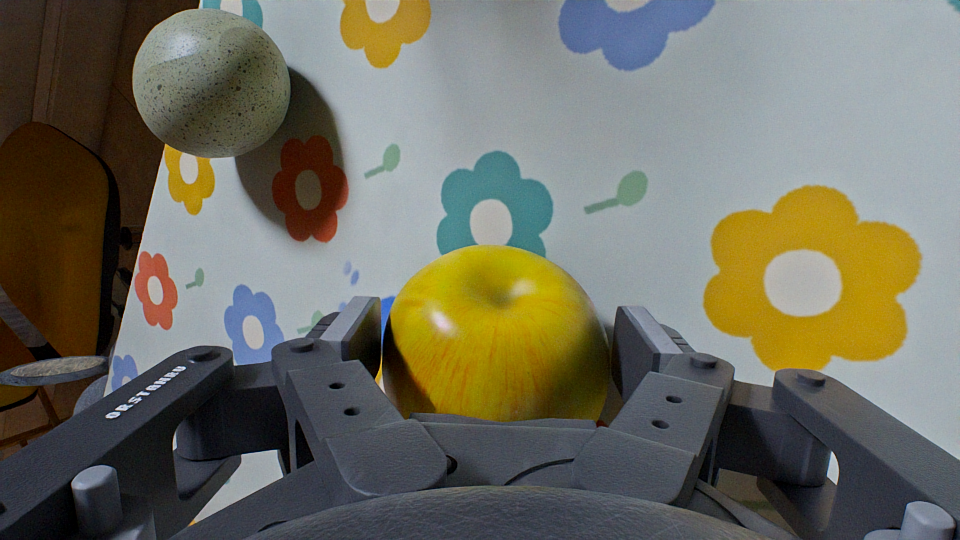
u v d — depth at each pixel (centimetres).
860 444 8.6
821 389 10.4
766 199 15.5
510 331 13.4
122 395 9.4
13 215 113.7
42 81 172.7
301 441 9.3
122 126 186.2
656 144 16.9
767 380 16.0
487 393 13.1
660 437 7.6
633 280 17.9
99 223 101.1
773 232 15.5
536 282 15.0
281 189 27.1
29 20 161.8
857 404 9.8
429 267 15.4
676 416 8.2
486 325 13.5
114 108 187.7
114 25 176.4
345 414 8.2
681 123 16.5
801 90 14.7
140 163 182.6
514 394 13.1
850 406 9.8
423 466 6.4
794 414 10.2
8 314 201.5
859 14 13.8
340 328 13.1
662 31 16.4
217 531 6.5
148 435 8.7
